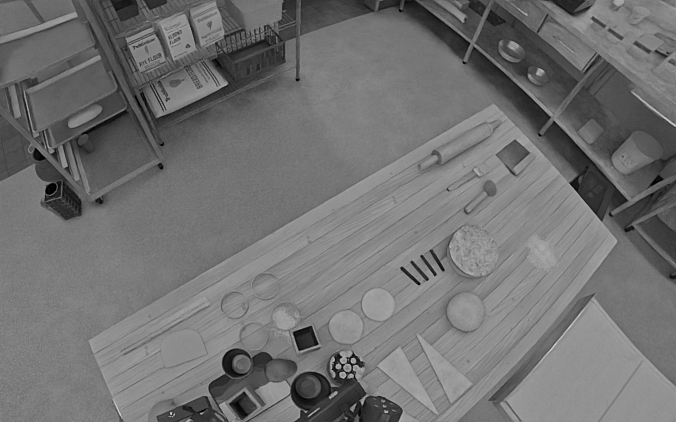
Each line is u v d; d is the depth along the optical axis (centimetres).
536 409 89.9
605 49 178.8
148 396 86.0
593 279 205.7
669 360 183.1
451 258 106.1
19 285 178.6
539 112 271.4
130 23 190.5
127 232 200.6
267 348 95.5
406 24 308.5
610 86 241.6
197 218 208.3
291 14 303.4
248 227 208.1
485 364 96.2
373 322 100.8
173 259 195.8
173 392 87.4
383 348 97.5
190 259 196.7
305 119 246.8
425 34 303.7
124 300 182.2
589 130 225.7
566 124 234.1
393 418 47.3
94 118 161.2
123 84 151.0
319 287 104.5
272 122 243.9
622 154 211.1
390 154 238.2
